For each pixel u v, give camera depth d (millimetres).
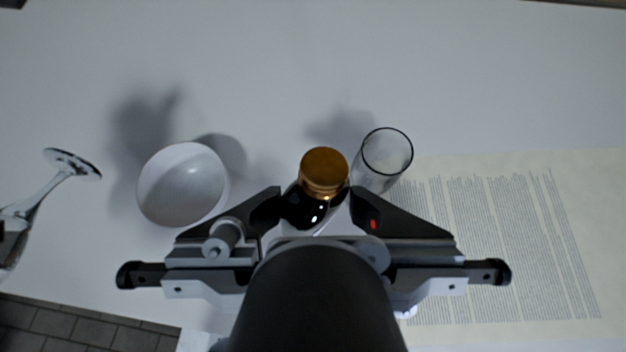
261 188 438
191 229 120
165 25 560
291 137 467
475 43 525
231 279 96
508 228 407
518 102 479
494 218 413
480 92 488
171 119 485
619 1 885
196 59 529
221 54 531
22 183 451
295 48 532
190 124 481
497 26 538
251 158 456
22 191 446
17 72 529
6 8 588
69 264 406
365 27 545
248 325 58
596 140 452
